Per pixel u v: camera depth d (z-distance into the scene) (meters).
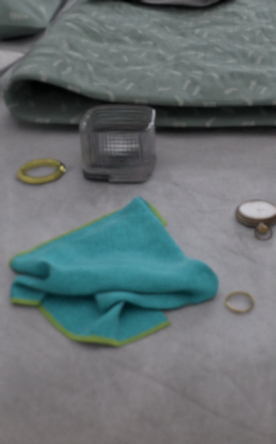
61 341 0.602
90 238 0.733
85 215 0.794
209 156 0.934
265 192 0.845
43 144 0.967
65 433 0.577
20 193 0.840
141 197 0.802
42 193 0.840
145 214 0.764
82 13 1.285
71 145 0.964
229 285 0.673
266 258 0.714
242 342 0.598
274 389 0.567
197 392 0.569
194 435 0.571
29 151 0.945
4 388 0.577
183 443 0.574
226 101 0.977
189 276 0.643
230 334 0.608
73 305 0.644
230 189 0.848
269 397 0.566
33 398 0.574
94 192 0.839
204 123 0.980
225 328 0.616
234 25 1.324
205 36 1.269
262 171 0.894
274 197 0.832
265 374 0.573
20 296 0.649
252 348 0.591
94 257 0.708
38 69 0.996
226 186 0.854
